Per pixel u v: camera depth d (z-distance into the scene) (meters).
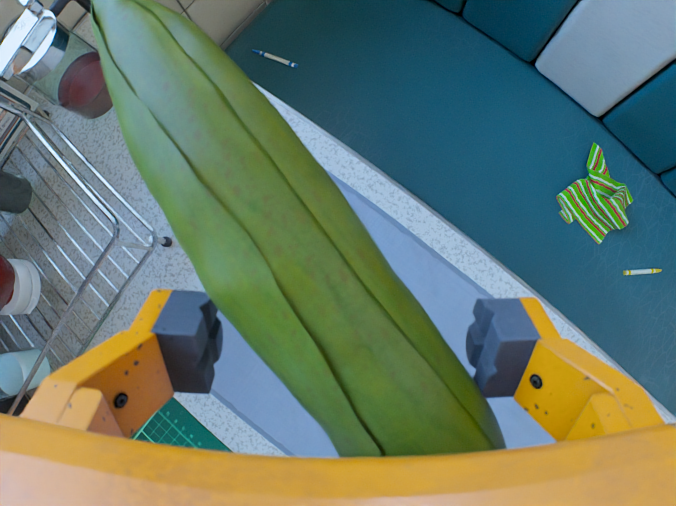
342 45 0.669
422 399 0.074
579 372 0.069
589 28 0.468
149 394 0.078
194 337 0.077
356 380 0.074
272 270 0.073
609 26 0.440
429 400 0.075
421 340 0.077
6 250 0.376
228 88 0.075
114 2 0.077
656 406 0.323
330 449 0.341
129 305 0.361
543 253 0.624
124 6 0.077
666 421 0.321
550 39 0.581
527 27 0.557
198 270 0.079
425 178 0.644
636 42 0.428
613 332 0.606
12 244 0.376
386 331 0.075
